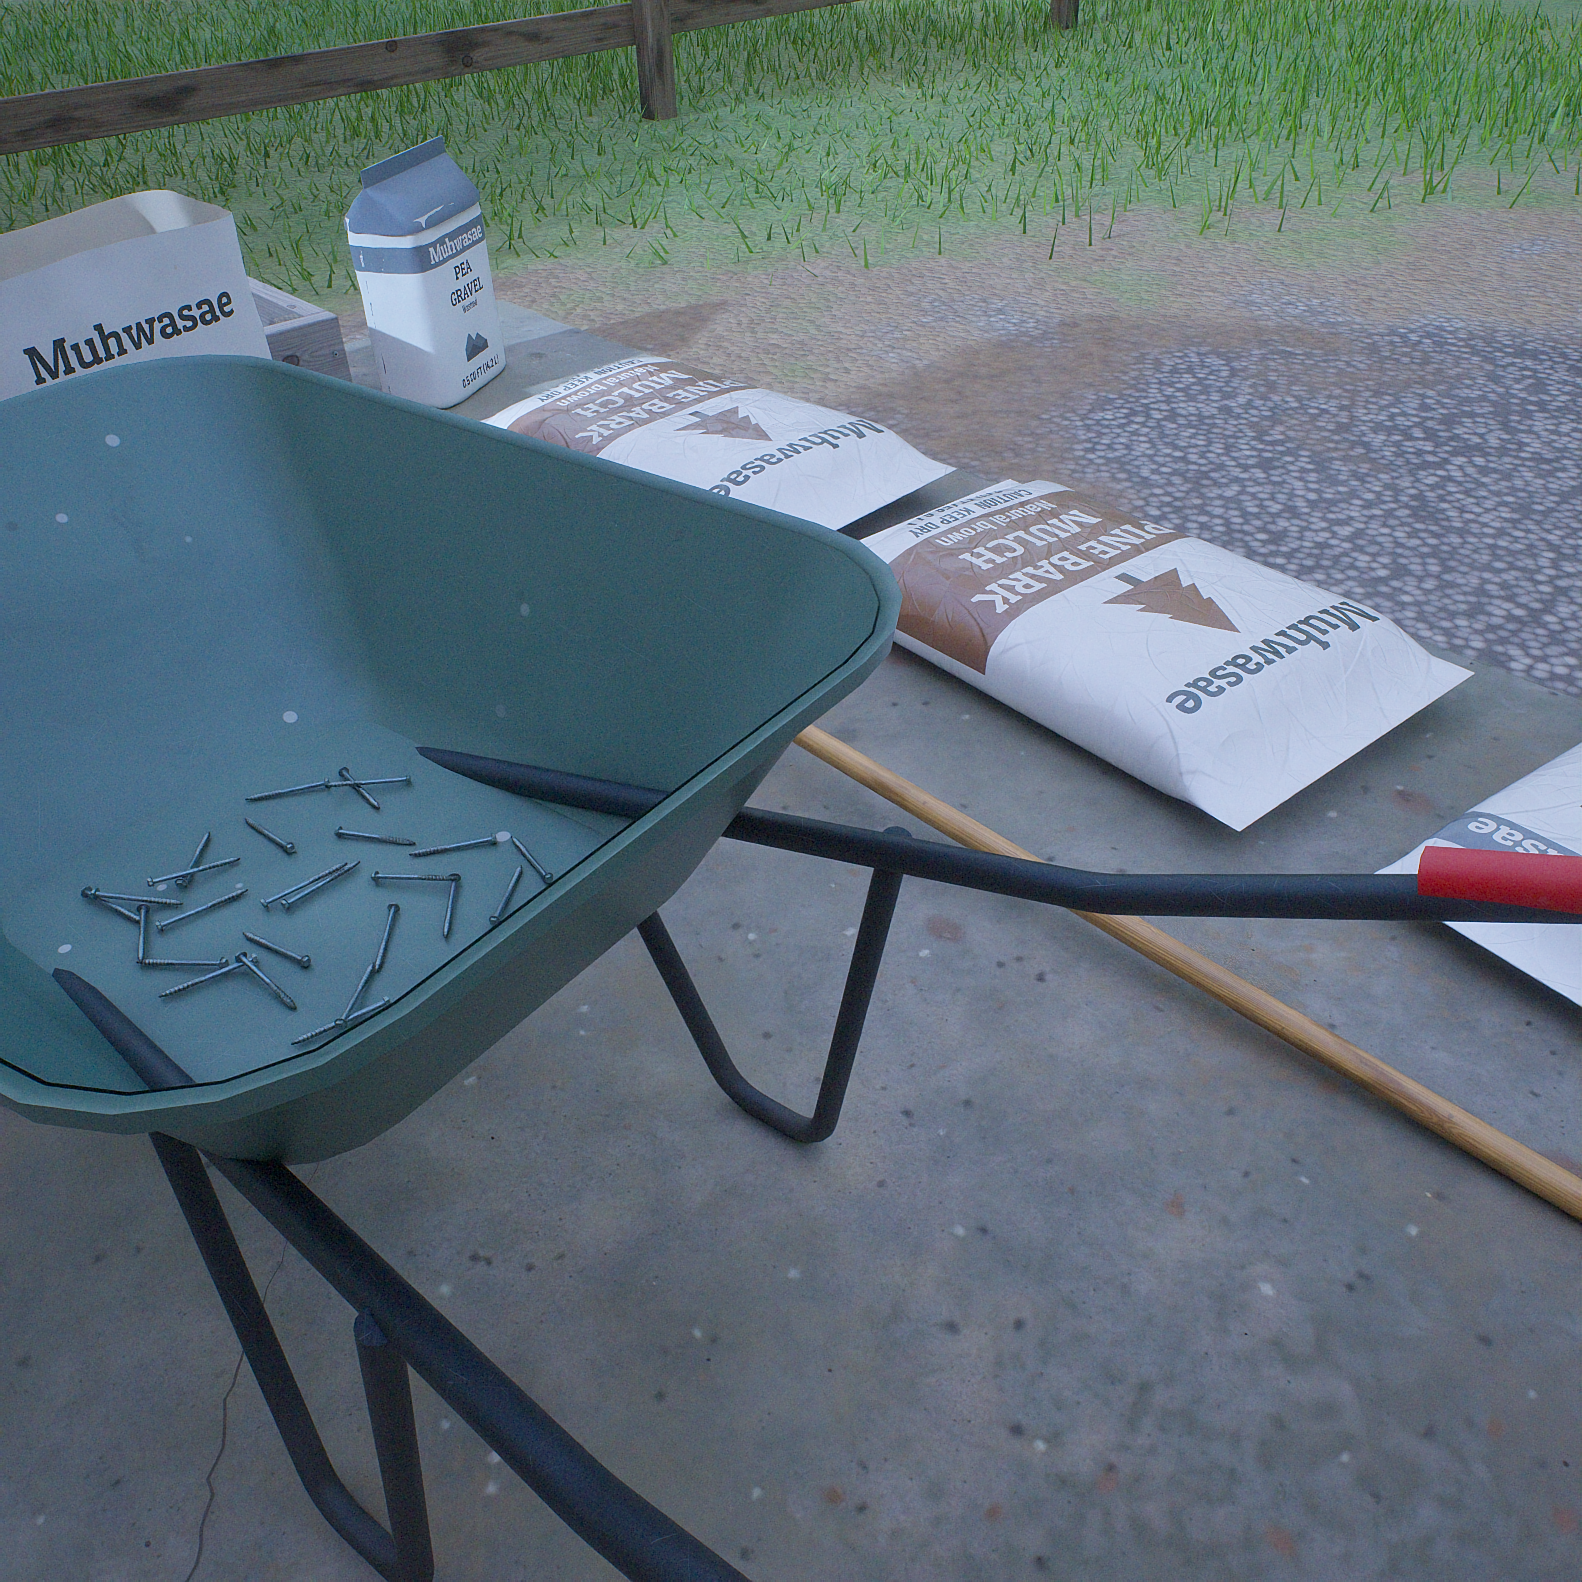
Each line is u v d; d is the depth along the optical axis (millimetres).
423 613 1156
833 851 936
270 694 1189
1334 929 1417
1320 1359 1038
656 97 4984
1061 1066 1280
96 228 1762
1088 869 1506
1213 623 1676
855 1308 1086
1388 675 1675
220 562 1212
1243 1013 1286
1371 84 4814
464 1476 988
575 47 4791
